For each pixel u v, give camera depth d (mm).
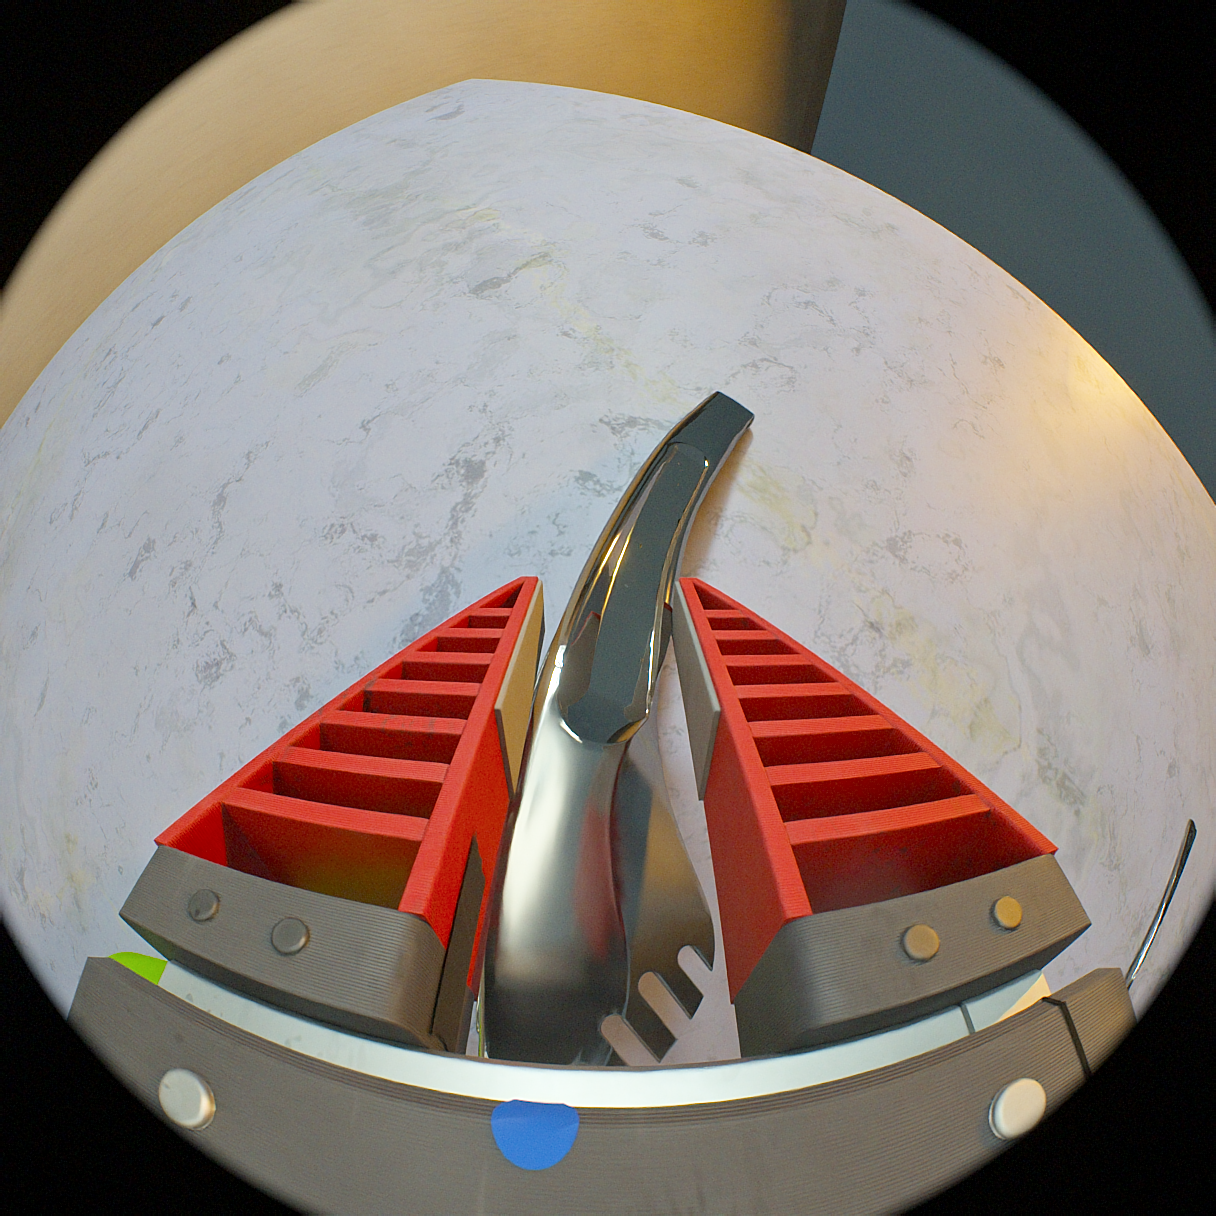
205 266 280
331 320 233
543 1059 67
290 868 57
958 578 180
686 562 183
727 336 220
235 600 181
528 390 209
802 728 69
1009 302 249
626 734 109
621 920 87
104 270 311
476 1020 125
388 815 53
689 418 178
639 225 254
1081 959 120
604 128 318
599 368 212
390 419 206
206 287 266
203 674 170
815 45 765
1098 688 162
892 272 246
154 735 161
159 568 187
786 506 190
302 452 203
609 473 195
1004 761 155
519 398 208
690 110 821
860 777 59
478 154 303
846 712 79
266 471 201
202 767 158
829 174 296
